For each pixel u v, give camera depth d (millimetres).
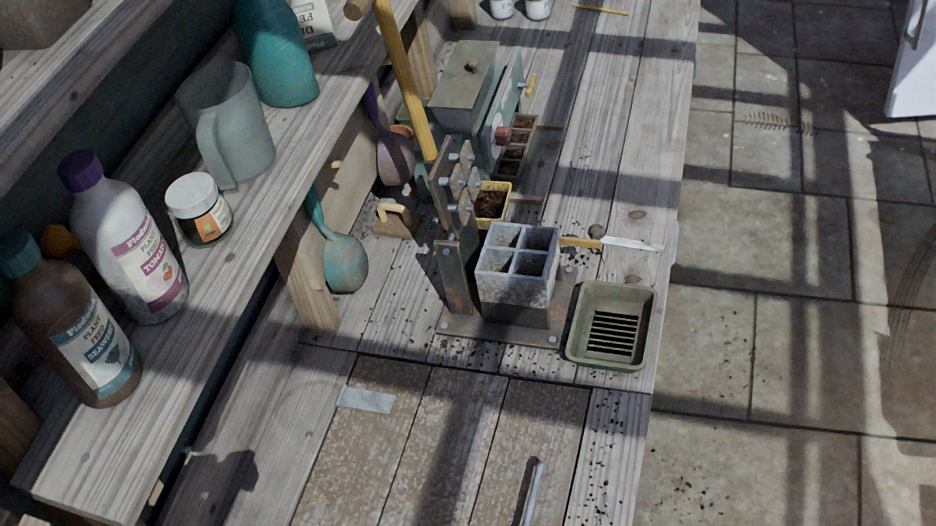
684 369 2197
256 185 891
